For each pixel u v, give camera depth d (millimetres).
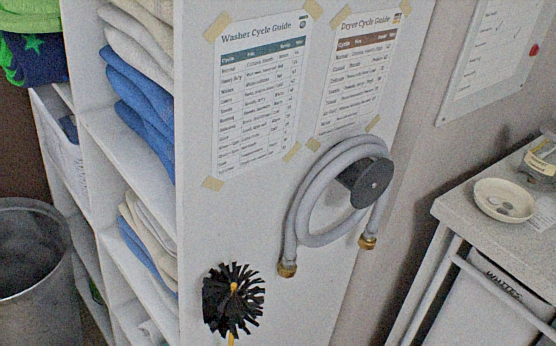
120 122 877
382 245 1021
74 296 1307
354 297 1138
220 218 680
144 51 707
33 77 884
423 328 1375
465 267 1003
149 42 672
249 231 744
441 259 1086
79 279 1658
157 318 919
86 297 1605
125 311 1252
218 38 506
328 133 734
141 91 756
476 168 1142
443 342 1164
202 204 638
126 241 981
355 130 778
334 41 626
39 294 1103
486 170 1018
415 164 902
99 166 981
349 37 641
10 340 1143
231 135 600
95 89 881
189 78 512
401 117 859
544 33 944
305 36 587
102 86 887
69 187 1177
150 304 942
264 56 562
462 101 865
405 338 1228
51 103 1228
